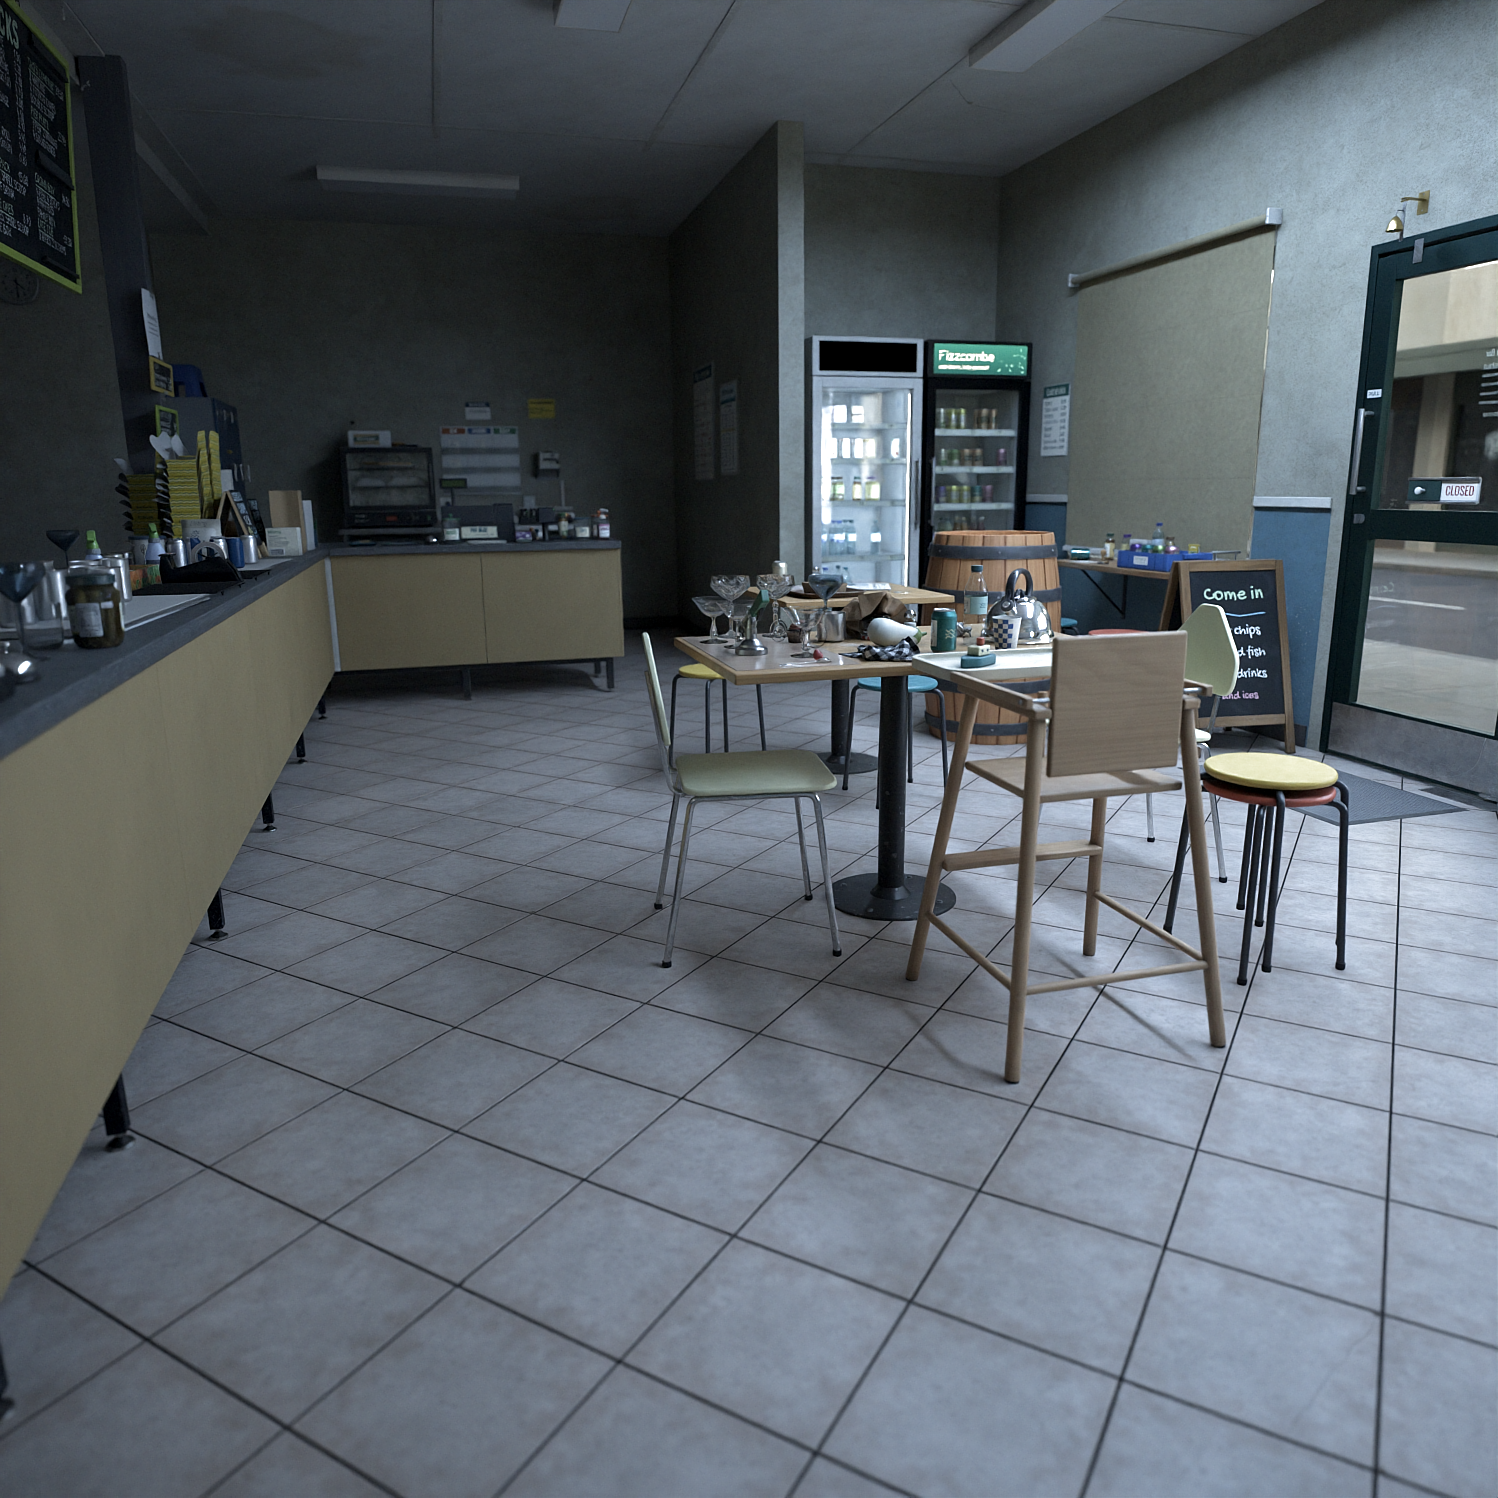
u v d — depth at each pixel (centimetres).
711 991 263.4
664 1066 229.4
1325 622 481.8
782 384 635.3
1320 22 457.5
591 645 638.7
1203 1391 145.0
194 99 556.2
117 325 520.5
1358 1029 241.1
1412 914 304.9
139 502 505.0
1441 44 404.3
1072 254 646.6
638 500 922.9
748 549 723.0
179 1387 147.1
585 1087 221.6
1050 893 324.2
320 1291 165.1
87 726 183.0
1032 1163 195.0
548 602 626.6
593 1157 198.2
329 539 864.0
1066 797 222.2
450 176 694.2
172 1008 256.8
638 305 888.5
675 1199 186.2
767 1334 156.1
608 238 871.1
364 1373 149.5
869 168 694.8
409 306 842.9
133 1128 208.0
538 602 625.0
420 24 471.6
